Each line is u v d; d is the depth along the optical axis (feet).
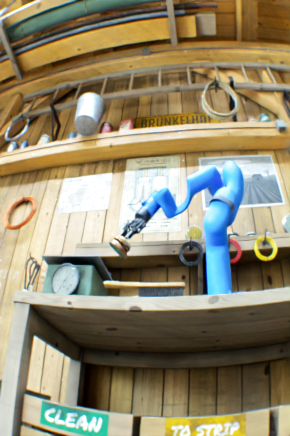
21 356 2.671
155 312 2.754
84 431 2.227
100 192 6.623
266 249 4.334
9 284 5.744
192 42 8.783
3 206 7.105
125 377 4.355
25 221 6.335
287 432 1.832
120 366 4.290
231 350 4.022
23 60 8.265
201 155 6.672
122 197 6.418
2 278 5.859
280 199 5.587
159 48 8.853
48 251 6.026
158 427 2.169
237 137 6.250
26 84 9.550
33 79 9.557
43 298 2.990
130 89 7.752
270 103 6.945
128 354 4.317
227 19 8.588
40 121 8.954
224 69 7.971
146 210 4.497
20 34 7.513
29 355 2.835
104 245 4.943
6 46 7.618
